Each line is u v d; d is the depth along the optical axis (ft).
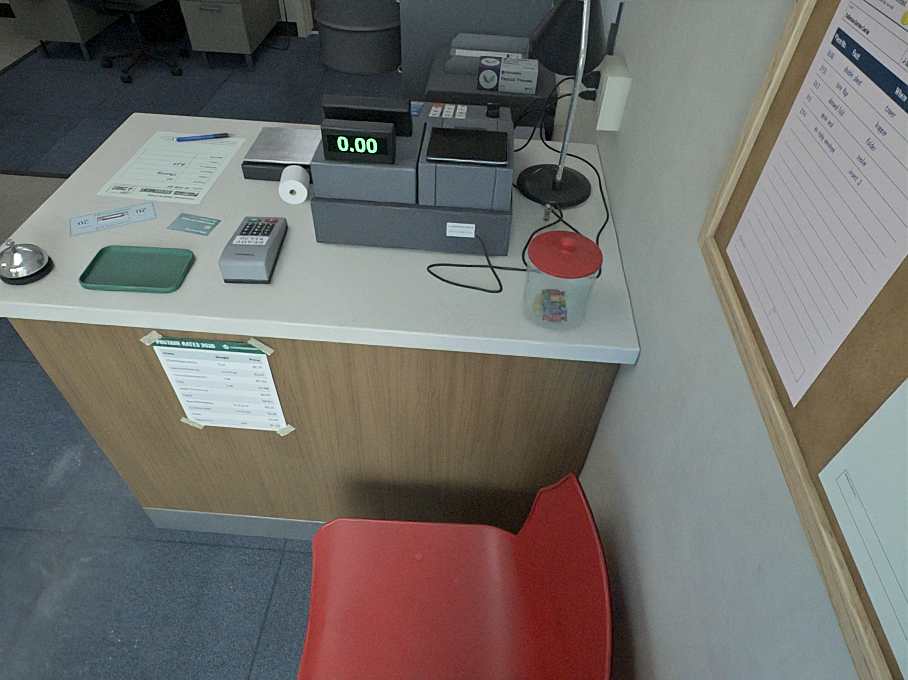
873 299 1.305
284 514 5.191
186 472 4.766
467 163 3.226
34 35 12.426
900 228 1.239
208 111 11.469
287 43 14.062
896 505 1.192
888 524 1.210
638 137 3.497
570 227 3.843
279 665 4.780
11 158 9.991
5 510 5.610
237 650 4.845
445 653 3.554
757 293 1.831
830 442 1.422
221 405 4.036
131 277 3.332
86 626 4.927
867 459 1.286
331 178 3.310
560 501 3.289
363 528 3.986
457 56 7.555
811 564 1.523
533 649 3.445
